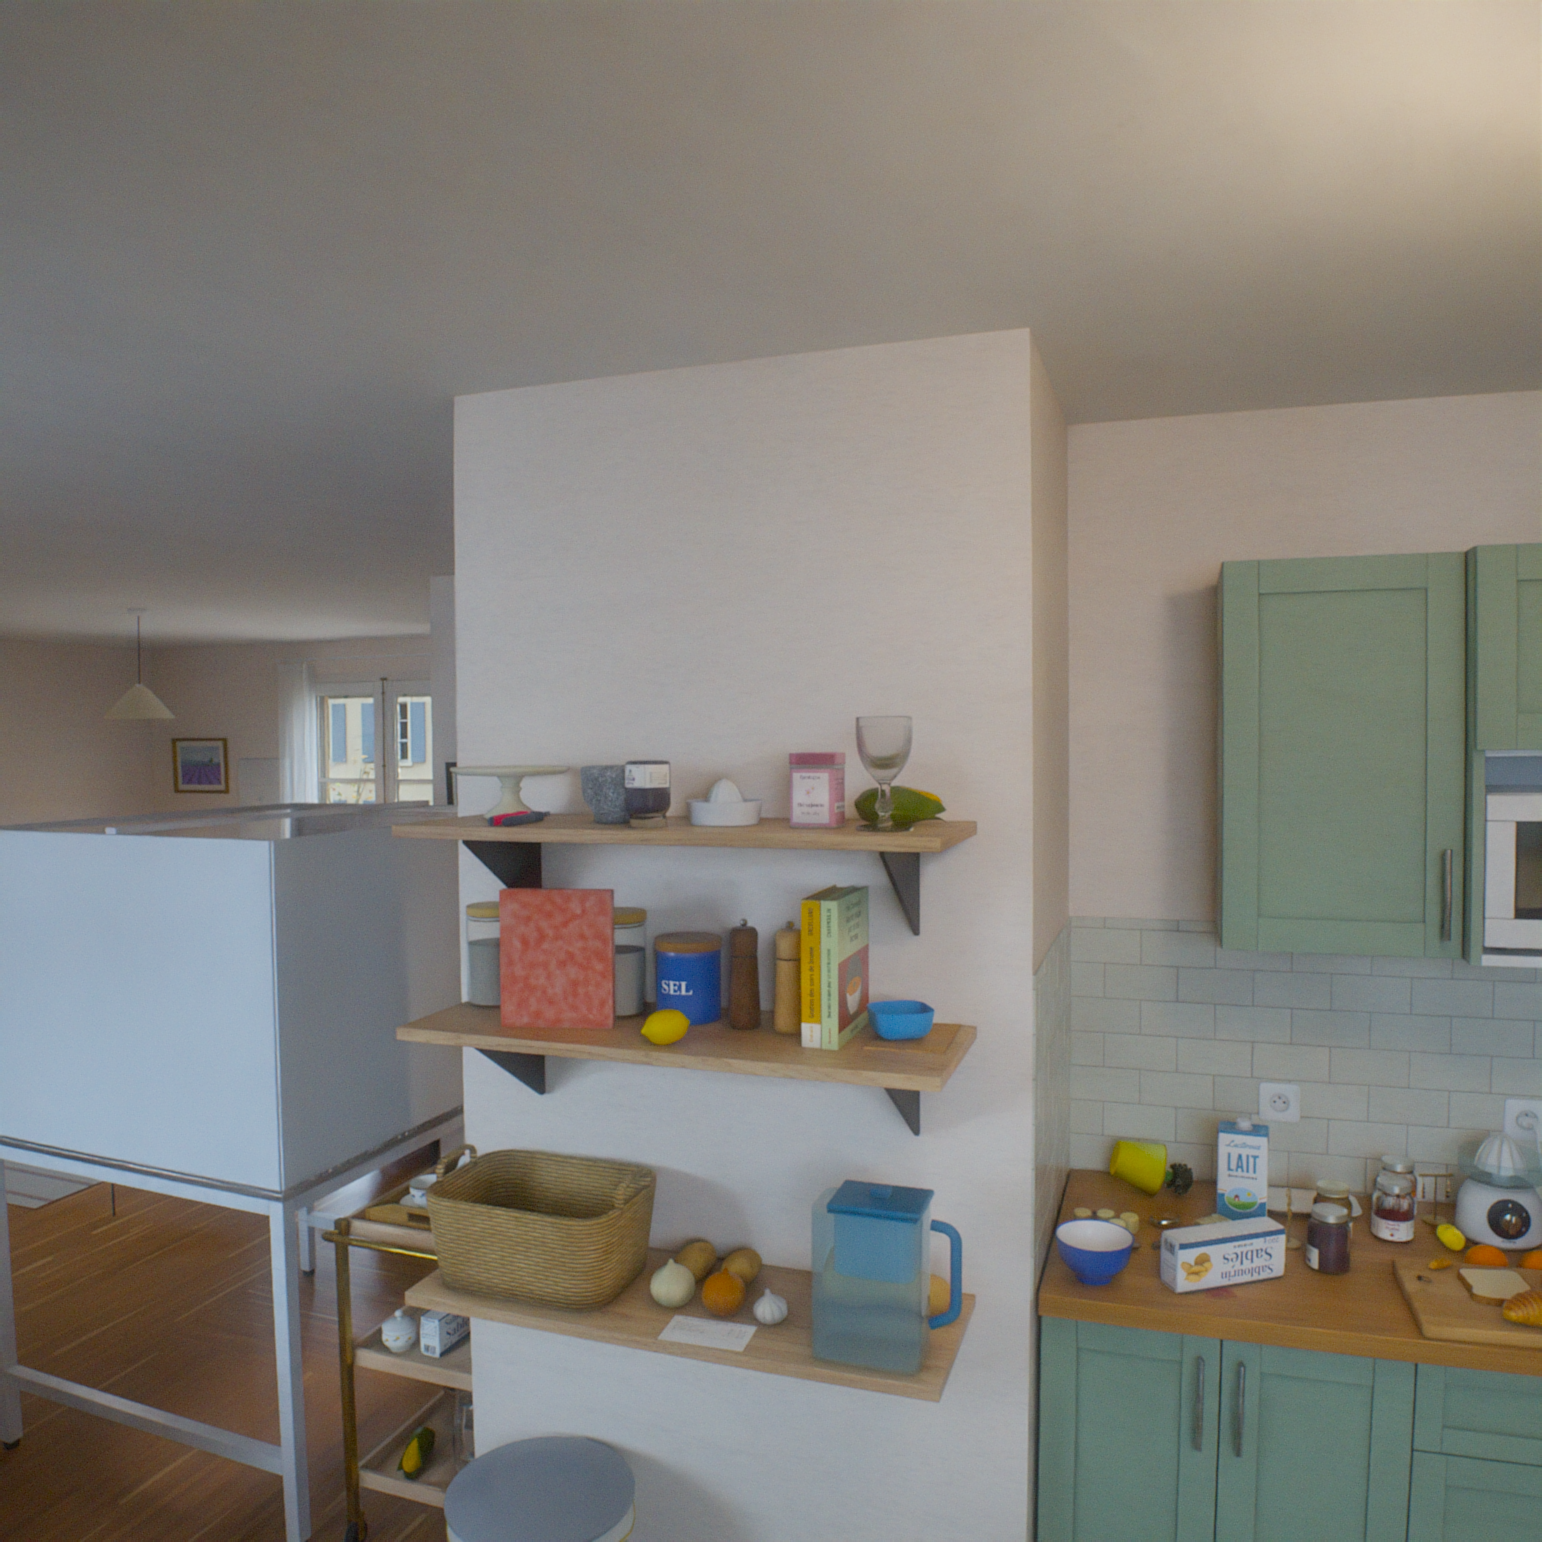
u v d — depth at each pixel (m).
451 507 3.357
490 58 1.106
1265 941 2.084
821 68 1.133
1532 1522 1.744
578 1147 2.205
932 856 1.967
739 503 2.062
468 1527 1.916
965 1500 1.977
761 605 2.054
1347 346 1.966
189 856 2.582
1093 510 2.489
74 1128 2.746
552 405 2.179
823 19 1.051
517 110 1.204
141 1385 3.245
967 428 1.927
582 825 1.910
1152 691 2.460
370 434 2.523
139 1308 3.701
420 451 2.684
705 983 1.972
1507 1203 2.049
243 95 1.157
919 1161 1.988
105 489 3.015
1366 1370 1.816
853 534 1.996
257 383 2.136
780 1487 2.089
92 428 2.414
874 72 1.140
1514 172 1.324
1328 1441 1.843
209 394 2.196
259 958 2.517
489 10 1.029
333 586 5.088
